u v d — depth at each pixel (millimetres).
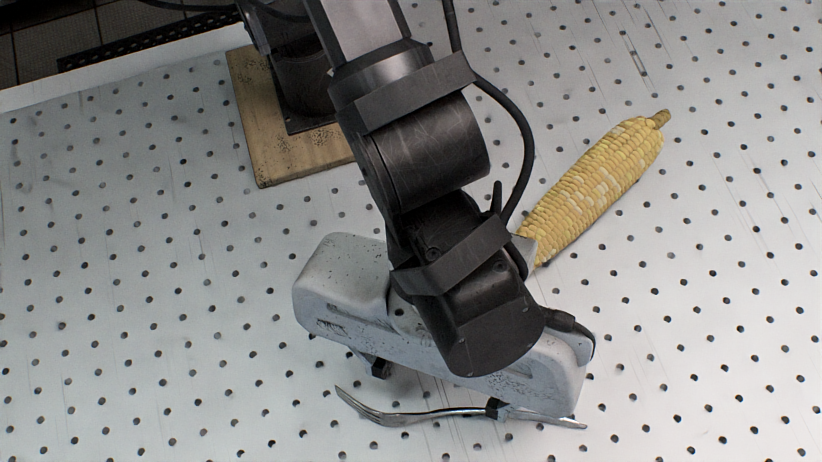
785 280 707
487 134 788
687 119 779
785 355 678
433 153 424
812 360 674
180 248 761
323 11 424
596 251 729
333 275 564
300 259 747
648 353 687
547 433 665
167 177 795
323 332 611
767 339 684
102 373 715
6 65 2013
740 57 804
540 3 850
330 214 765
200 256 760
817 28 812
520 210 752
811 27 813
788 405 660
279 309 728
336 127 790
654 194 748
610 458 653
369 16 427
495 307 438
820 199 734
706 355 682
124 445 687
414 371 695
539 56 822
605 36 827
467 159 431
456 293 431
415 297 477
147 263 757
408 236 463
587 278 719
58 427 698
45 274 760
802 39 807
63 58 1993
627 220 739
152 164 802
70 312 742
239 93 815
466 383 583
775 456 645
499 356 473
